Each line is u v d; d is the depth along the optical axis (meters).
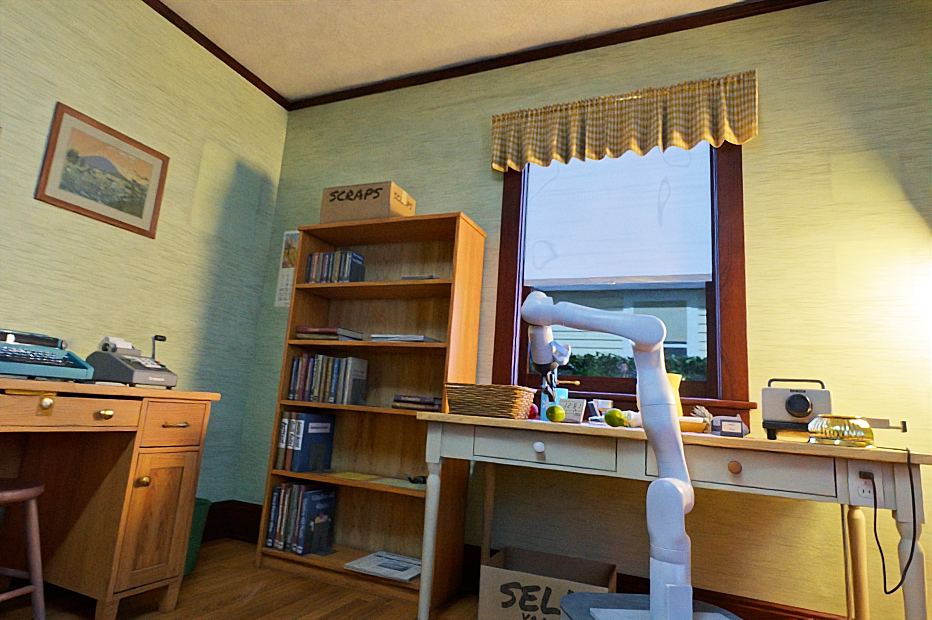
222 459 2.954
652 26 2.522
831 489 1.383
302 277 2.768
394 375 2.708
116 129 2.444
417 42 2.807
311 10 2.635
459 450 1.823
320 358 2.611
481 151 2.801
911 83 2.064
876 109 2.095
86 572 1.760
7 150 2.061
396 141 3.047
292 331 2.696
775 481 1.436
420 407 2.370
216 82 2.951
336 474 2.521
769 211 2.178
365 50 2.903
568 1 2.451
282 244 3.248
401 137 3.038
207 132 2.893
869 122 2.096
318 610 2.027
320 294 2.845
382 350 2.648
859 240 2.030
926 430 1.838
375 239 2.831
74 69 2.284
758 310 2.122
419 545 2.472
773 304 2.105
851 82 2.150
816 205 2.113
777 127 2.230
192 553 2.326
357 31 2.759
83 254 2.307
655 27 2.521
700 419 1.791
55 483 1.915
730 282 2.165
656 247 2.346
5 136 2.055
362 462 2.682
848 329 1.988
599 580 1.991
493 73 2.869
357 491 2.661
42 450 1.983
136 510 1.791
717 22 2.419
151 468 1.842
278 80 3.242
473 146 2.828
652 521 1.339
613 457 1.615
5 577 1.958
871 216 2.030
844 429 1.390
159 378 1.941
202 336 2.847
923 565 1.285
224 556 2.602
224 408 2.971
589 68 2.641
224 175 2.991
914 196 1.987
